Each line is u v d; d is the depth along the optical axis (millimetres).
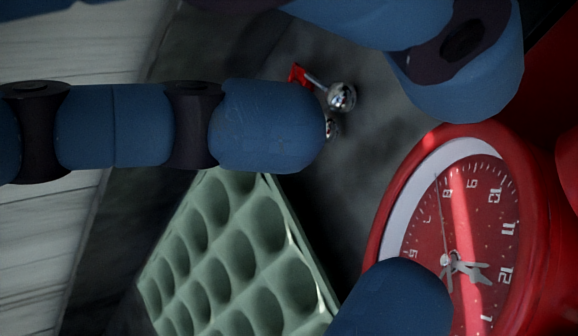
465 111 75
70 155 98
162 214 544
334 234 359
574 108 200
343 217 348
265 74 378
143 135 101
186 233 474
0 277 532
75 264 574
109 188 443
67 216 486
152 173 455
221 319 451
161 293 548
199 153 109
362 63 304
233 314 447
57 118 94
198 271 464
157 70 329
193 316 499
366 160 321
